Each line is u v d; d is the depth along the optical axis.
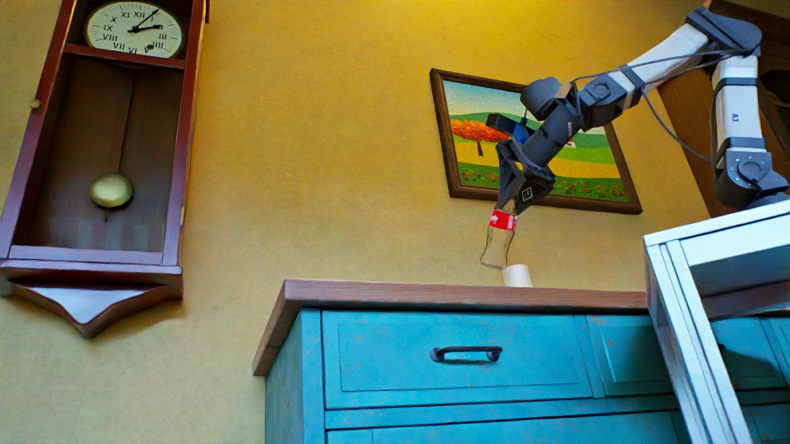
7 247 1.021
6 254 1.015
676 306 0.655
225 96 1.535
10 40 1.398
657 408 0.943
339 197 1.499
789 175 1.711
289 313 0.845
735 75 0.891
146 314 1.190
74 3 1.337
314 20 1.796
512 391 0.868
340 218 1.468
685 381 0.890
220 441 1.120
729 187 0.823
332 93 1.669
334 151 1.567
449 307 0.891
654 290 0.775
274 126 1.541
